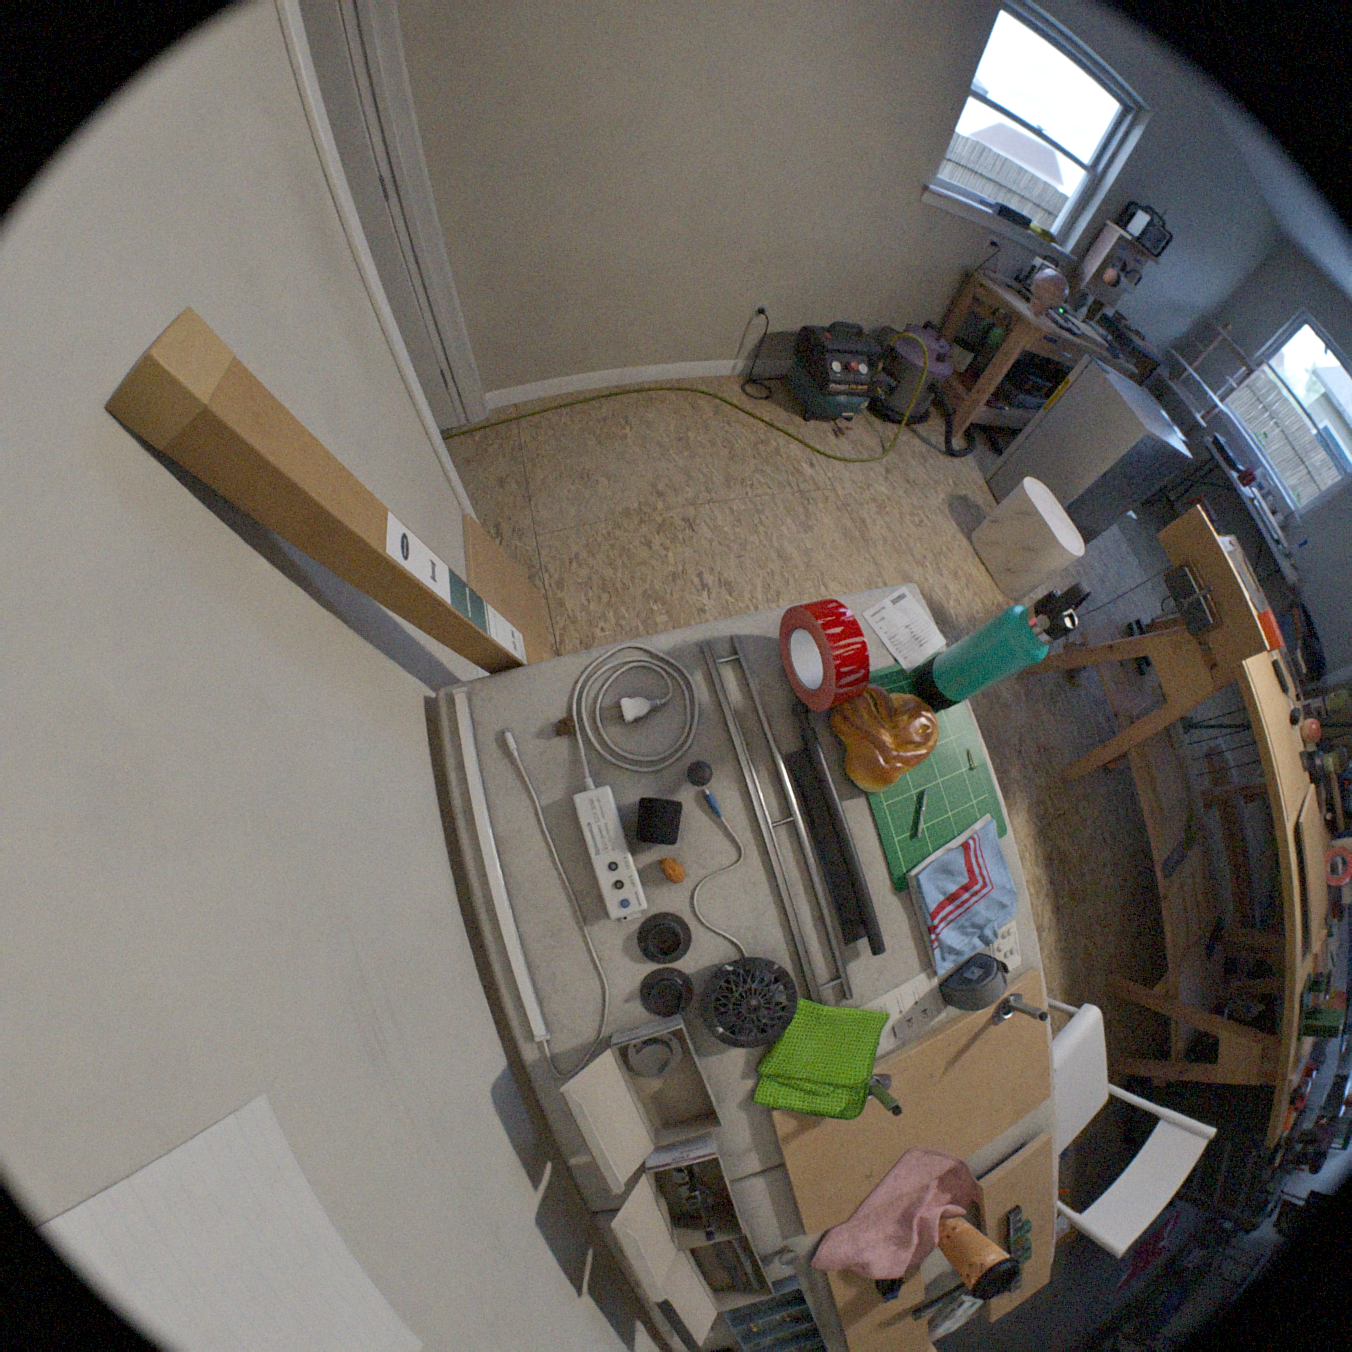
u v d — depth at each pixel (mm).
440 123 527
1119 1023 1060
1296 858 442
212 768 177
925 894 494
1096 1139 876
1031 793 1340
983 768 565
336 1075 179
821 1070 425
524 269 1128
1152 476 1088
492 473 1558
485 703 543
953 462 1826
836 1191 359
